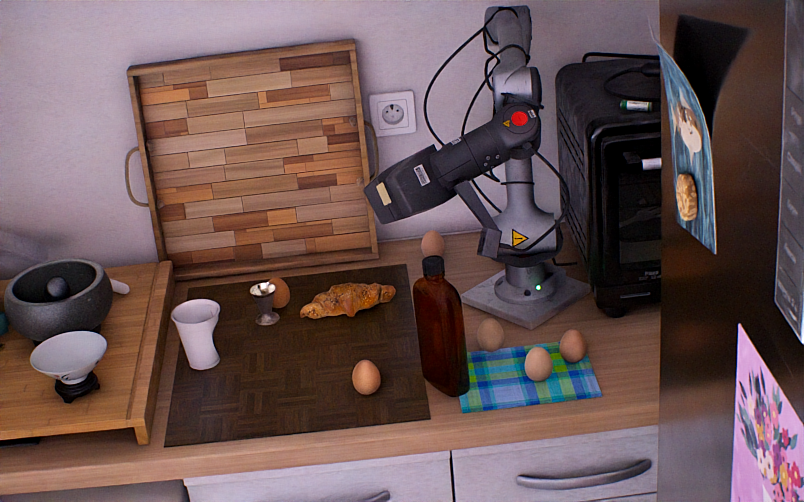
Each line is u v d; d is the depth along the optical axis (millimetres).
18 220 2353
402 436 1841
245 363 2058
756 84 684
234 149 2280
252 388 1989
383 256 2346
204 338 2017
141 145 2238
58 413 1887
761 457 749
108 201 2343
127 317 2132
